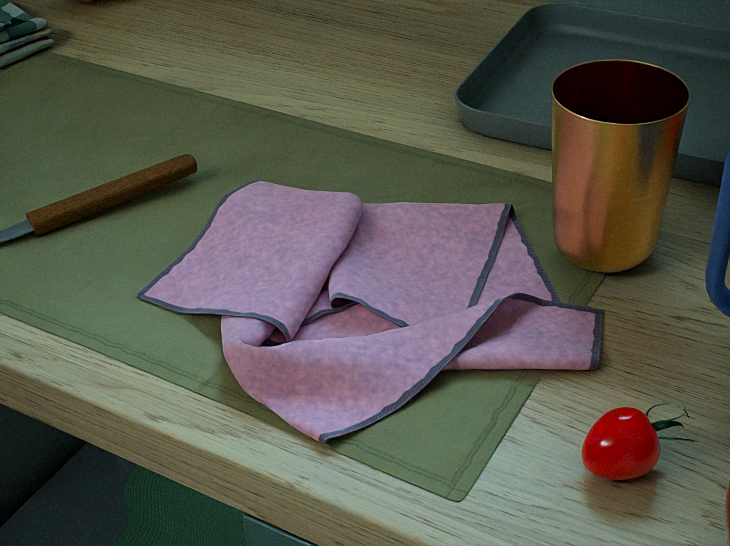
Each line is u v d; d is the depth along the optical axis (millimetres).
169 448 610
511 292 684
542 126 798
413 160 812
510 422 599
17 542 1531
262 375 614
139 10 1039
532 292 684
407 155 817
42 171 819
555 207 684
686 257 709
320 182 793
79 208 756
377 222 734
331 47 963
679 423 568
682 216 744
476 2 1024
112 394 629
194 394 627
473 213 740
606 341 648
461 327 639
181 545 1545
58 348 662
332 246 693
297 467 580
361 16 1010
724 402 606
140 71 941
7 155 839
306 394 615
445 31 979
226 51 965
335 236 701
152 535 1567
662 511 548
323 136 844
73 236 752
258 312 650
